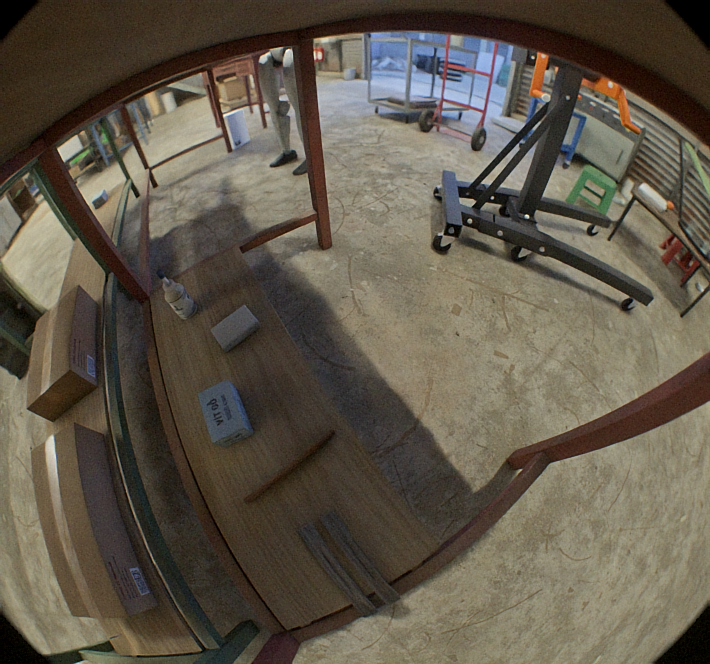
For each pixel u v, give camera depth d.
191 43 0.210
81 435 0.364
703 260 0.533
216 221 1.152
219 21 0.142
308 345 0.775
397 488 0.559
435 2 0.126
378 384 0.706
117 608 0.164
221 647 0.220
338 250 0.987
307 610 0.284
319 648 0.322
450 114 2.249
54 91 0.075
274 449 0.451
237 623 0.348
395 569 0.328
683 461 0.414
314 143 0.646
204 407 0.443
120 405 0.510
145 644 0.167
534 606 0.327
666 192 1.250
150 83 0.300
